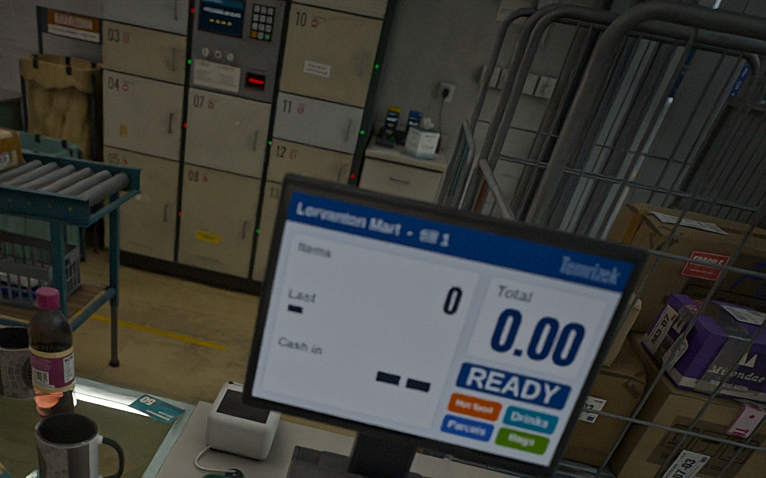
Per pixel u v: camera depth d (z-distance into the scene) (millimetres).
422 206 573
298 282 616
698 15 751
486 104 3387
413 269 594
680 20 758
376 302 611
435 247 584
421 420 650
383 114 3510
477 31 3209
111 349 2863
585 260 568
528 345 604
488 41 3224
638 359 1163
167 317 3402
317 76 3033
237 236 3573
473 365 620
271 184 3371
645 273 1199
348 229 589
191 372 2976
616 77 3168
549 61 3223
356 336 627
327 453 840
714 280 1183
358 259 598
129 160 3444
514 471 1208
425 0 3177
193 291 3731
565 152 860
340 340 631
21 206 2054
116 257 2587
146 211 3592
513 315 596
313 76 3037
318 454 859
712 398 1033
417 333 616
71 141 3550
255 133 3204
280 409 671
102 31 3104
